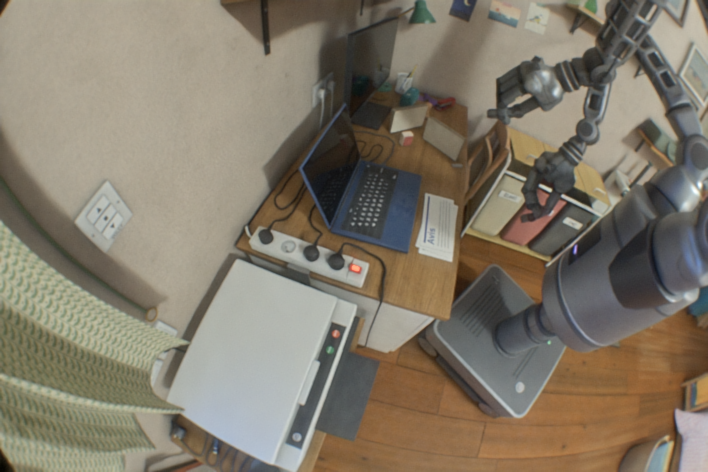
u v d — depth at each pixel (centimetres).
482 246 166.6
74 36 9.4
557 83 45.3
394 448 94.5
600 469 72.8
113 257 28.9
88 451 7.9
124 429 17.1
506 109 60.2
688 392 77.9
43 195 13.8
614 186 115.5
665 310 30.2
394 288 64.2
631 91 77.8
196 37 30.0
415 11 85.4
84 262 22.8
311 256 60.4
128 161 27.9
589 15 55.0
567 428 96.5
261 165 69.7
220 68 39.6
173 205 41.3
